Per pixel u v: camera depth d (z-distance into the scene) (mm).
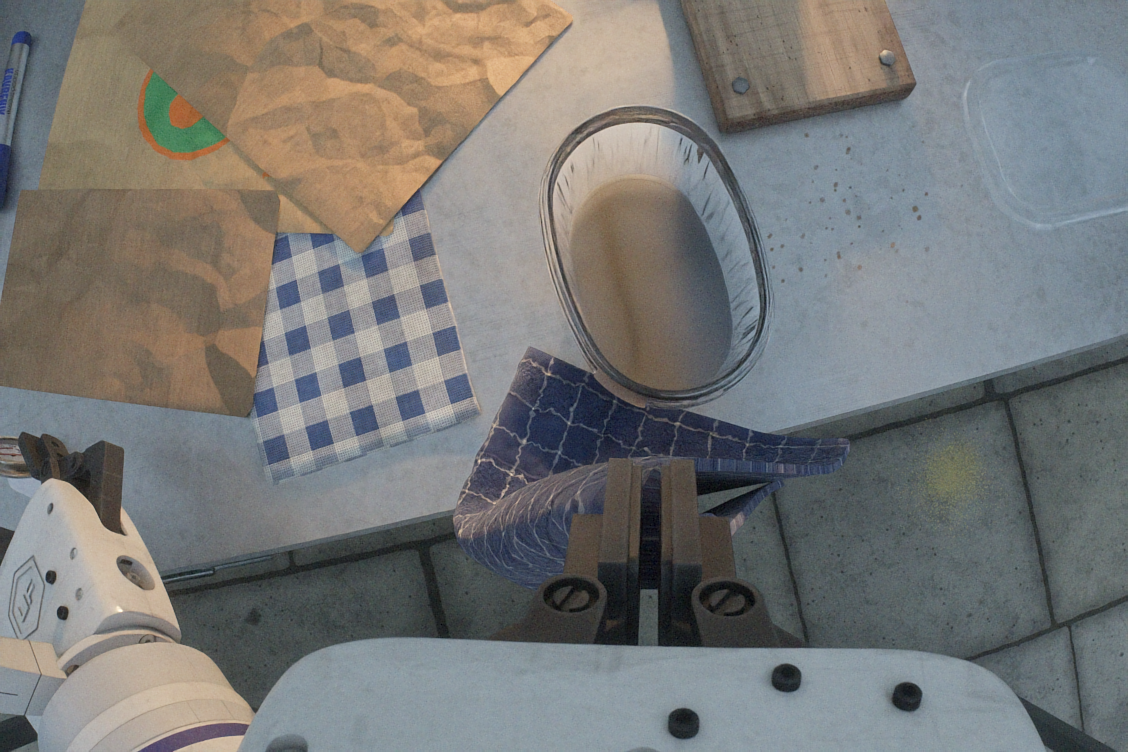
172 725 252
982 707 90
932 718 89
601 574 141
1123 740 1226
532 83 474
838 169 462
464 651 102
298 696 95
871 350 449
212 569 902
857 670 97
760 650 101
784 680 94
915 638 1268
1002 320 448
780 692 94
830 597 1282
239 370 454
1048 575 1271
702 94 470
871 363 448
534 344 455
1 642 255
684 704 93
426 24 478
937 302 451
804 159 463
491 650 102
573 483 248
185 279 465
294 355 456
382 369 454
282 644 1299
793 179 462
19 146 485
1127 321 446
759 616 129
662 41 475
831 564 1288
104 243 470
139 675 268
